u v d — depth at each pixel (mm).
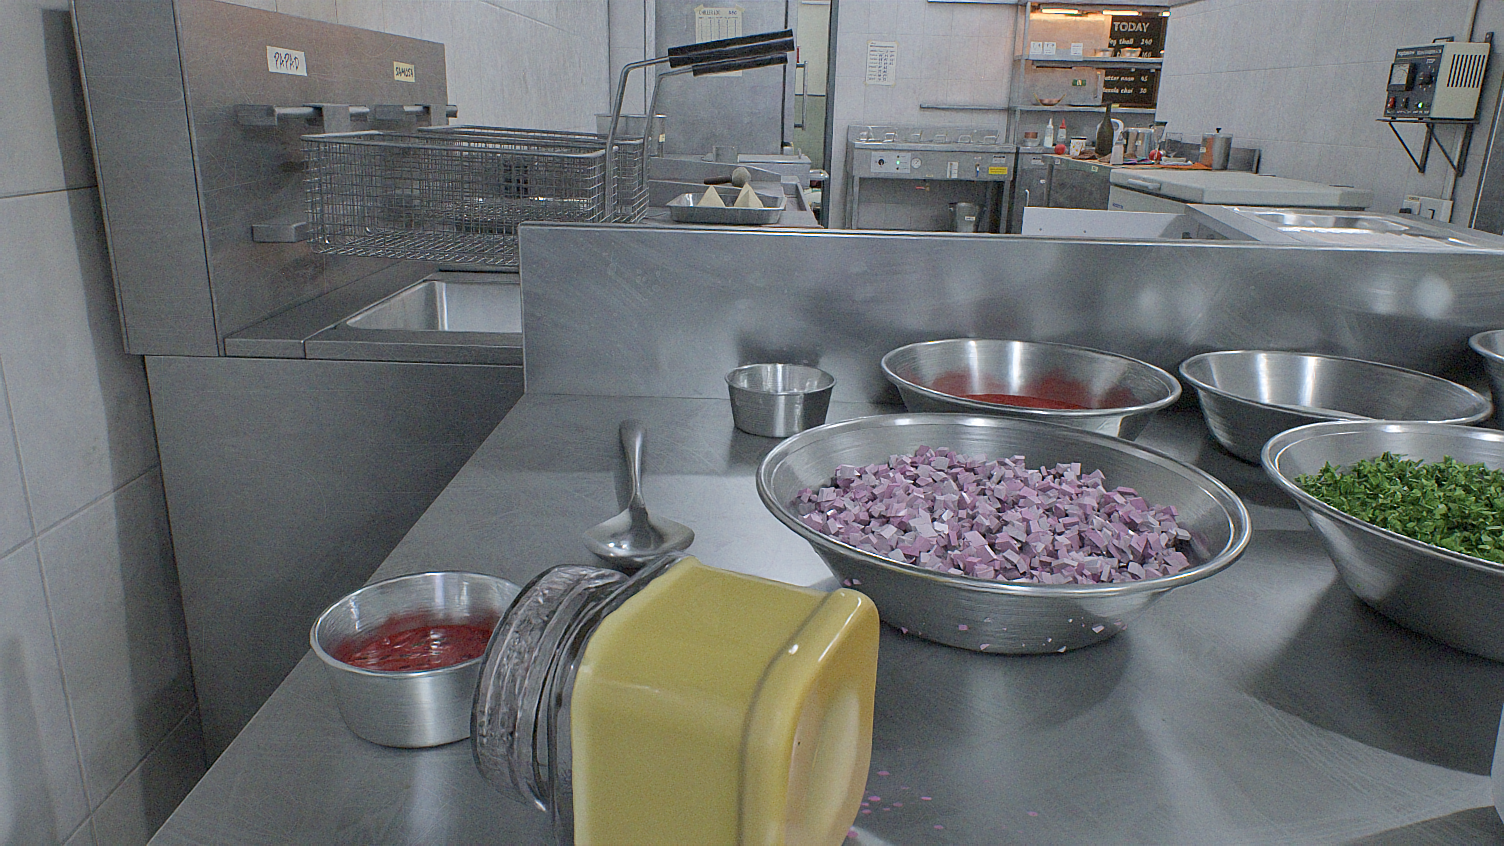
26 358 910
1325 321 857
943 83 7471
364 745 400
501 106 2518
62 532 964
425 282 1332
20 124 895
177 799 1171
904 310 857
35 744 936
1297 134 4280
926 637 480
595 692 301
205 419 1033
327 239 1244
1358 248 839
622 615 318
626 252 845
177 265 986
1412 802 383
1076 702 442
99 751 1028
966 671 464
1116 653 483
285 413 1030
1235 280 847
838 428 613
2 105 873
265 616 1098
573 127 3467
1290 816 373
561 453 734
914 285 851
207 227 976
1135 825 367
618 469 706
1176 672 468
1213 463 751
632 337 866
